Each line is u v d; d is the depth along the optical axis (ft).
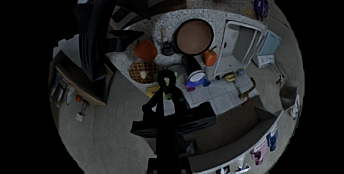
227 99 1.555
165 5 1.884
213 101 1.615
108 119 1.774
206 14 0.594
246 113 1.238
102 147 1.110
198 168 0.544
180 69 1.352
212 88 1.804
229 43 1.635
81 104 1.375
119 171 0.661
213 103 1.589
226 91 1.672
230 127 1.201
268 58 1.589
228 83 1.779
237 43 1.570
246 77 1.735
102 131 1.500
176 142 0.263
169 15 0.585
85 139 0.828
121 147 1.224
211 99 1.653
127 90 2.333
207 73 1.539
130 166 0.878
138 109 1.861
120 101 2.121
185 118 0.321
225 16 0.587
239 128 1.112
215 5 1.874
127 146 1.258
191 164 0.707
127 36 0.238
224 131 1.194
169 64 1.202
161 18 0.599
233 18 0.587
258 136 0.510
